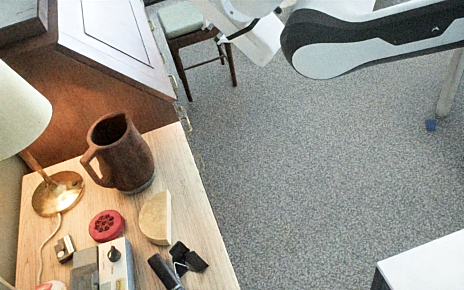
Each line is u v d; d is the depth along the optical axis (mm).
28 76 957
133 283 784
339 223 1640
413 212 1616
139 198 954
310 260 1553
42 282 844
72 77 995
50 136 1094
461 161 1741
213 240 842
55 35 938
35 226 951
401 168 1770
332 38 433
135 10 1495
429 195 1656
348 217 1651
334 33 430
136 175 909
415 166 1765
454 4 368
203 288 774
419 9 387
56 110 1045
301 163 1886
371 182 1747
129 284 761
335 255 1549
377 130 1944
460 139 1822
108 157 860
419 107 1999
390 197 1681
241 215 1747
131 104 1107
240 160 1964
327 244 1586
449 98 1844
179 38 2017
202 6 629
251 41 633
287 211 1721
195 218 888
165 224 854
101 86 1039
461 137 1829
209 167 1968
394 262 893
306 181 1811
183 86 2451
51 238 919
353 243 1570
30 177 1068
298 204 1735
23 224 961
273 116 2135
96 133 902
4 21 1027
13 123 746
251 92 2302
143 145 915
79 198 978
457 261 871
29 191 1033
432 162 1764
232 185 1868
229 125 2146
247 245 1643
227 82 2403
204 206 906
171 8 2152
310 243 1601
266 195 1796
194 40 2069
